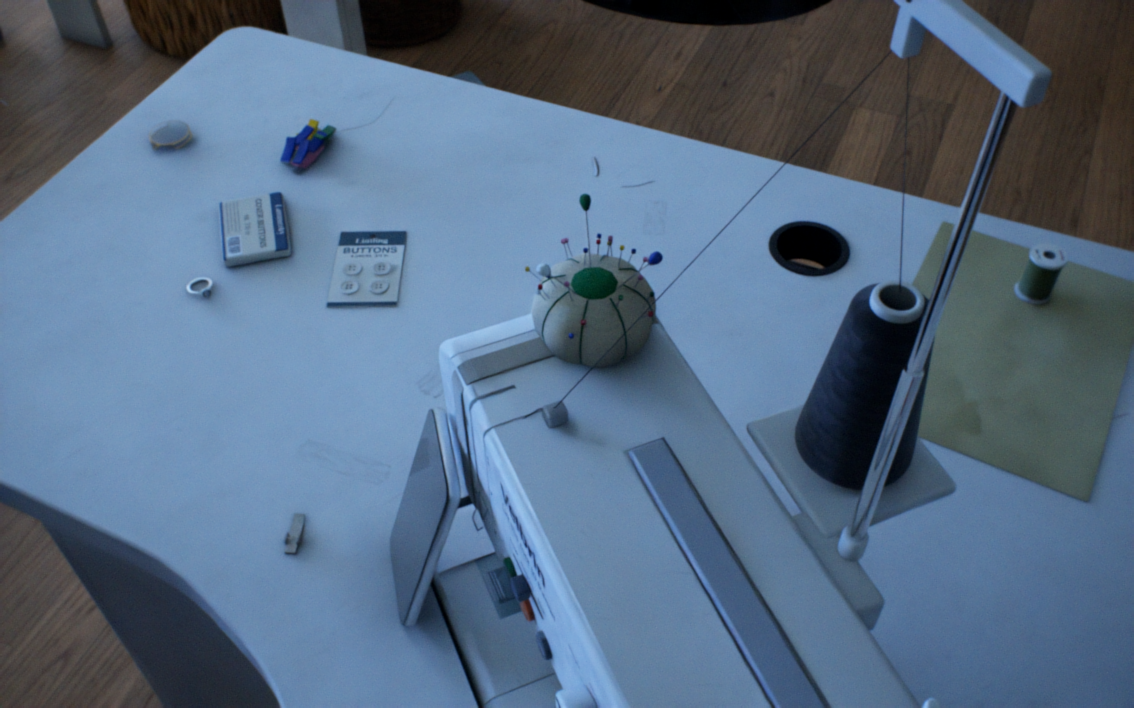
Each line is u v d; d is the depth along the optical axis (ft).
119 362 2.942
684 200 3.350
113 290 3.128
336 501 2.630
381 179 3.442
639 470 1.823
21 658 4.995
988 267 3.128
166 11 7.929
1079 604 2.415
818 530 1.770
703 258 3.176
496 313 3.041
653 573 1.696
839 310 3.027
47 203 3.390
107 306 3.085
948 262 1.260
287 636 2.395
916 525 2.558
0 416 2.824
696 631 1.628
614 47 8.254
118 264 3.200
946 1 1.133
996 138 1.126
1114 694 2.275
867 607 1.678
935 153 7.339
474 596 2.462
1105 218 6.876
